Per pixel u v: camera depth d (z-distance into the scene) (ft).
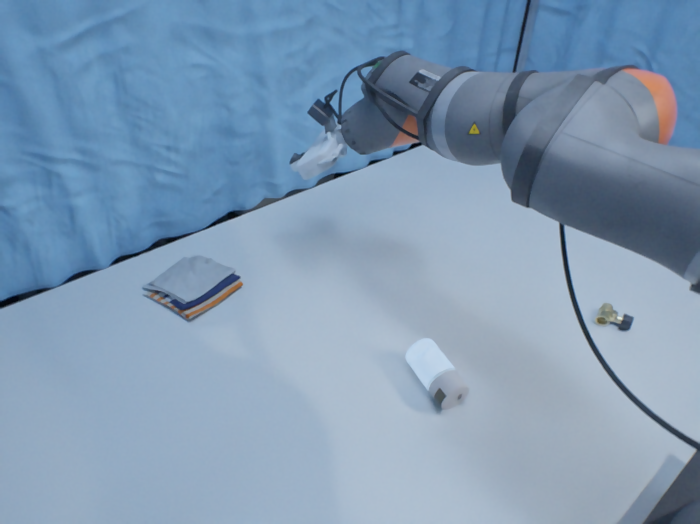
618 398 2.592
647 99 1.620
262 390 2.654
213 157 3.731
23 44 2.611
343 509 2.145
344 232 3.850
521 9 5.063
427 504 2.159
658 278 3.371
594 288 3.294
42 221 3.140
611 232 1.562
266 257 3.601
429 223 3.941
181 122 3.361
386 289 3.305
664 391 2.625
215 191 3.882
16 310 3.173
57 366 2.799
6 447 2.397
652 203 1.426
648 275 3.398
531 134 1.610
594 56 4.901
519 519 2.105
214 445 2.396
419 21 4.307
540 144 1.590
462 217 4.008
